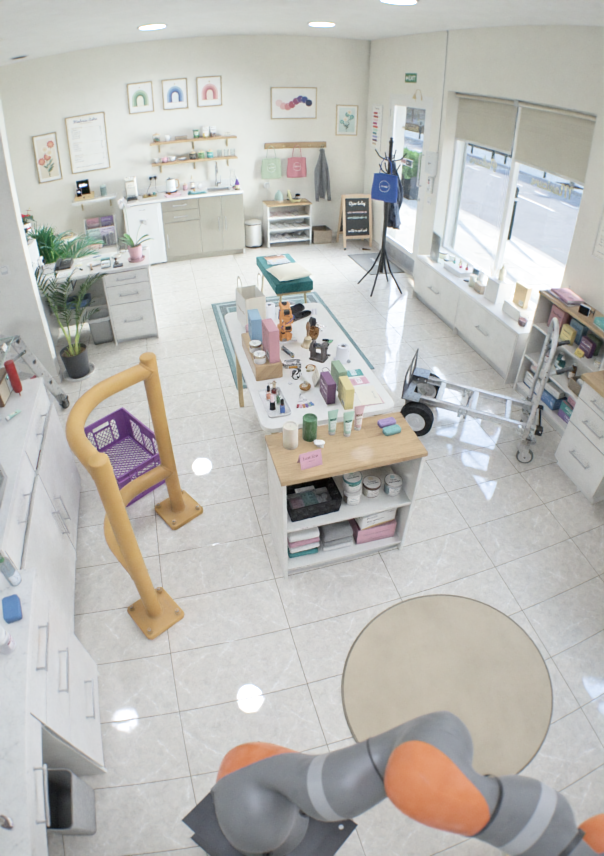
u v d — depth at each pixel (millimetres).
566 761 1640
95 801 1531
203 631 2230
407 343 4468
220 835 1003
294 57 5290
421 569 2529
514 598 2354
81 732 1485
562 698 1885
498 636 2180
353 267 6026
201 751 1759
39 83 4576
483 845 1404
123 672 2027
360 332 4618
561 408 3435
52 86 4659
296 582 2471
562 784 1559
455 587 2430
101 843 1391
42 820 938
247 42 5021
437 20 3367
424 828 1490
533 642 2135
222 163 5971
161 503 2845
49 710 1279
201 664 2090
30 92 4605
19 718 1060
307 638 2215
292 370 2595
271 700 1962
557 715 1822
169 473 2585
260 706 1938
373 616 2309
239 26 4222
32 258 3911
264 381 2588
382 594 2410
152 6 2790
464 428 3484
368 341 4480
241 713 1908
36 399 2280
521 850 526
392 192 4612
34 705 1184
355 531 2555
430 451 3284
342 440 2231
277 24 4166
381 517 2492
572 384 3247
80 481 2895
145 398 3746
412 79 4700
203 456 3228
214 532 2725
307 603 2371
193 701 1942
